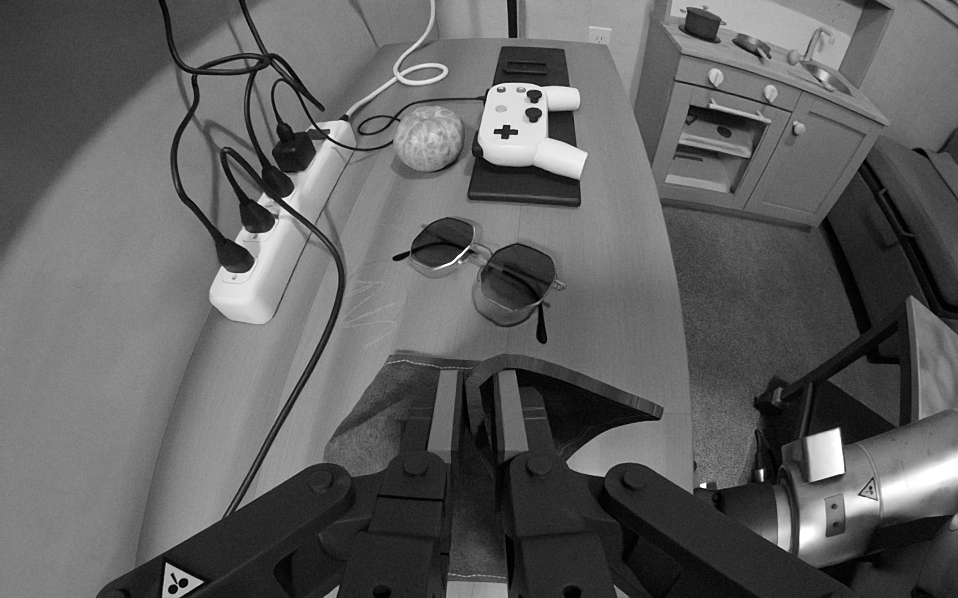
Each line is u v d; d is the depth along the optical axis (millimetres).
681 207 1037
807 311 805
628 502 58
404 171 365
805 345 755
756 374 741
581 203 322
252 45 301
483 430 102
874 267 662
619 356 245
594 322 260
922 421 138
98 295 187
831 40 521
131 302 220
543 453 73
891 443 146
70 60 119
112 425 195
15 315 116
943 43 347
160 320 252
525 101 345
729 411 708
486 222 318
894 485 124
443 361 251
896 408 591
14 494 97
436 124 312
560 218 314
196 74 206
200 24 224
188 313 287
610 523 60
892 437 150
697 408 725
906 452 130
